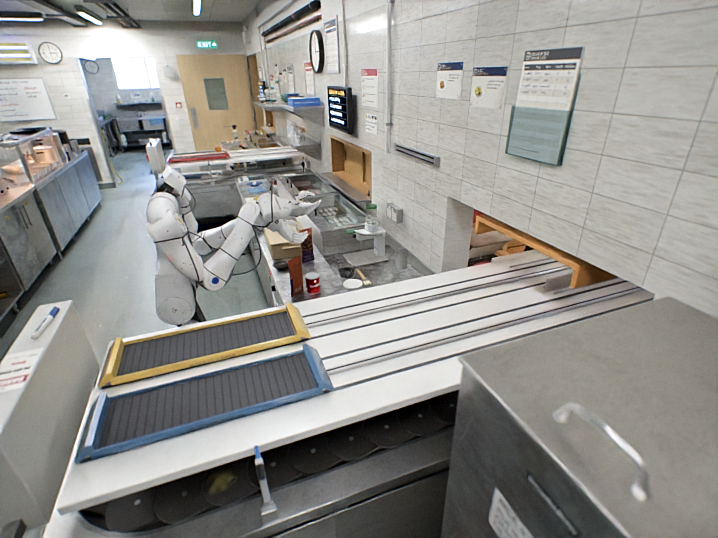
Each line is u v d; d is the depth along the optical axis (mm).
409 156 1961
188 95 6837
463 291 1518
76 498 812
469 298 1488
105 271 4090
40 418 879
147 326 3173
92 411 963
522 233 1374
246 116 7302
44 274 4056
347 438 1204
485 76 1360
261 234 2614
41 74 6170
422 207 1956
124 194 6762
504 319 1359
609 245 1038
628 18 893
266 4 4614
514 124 1260
